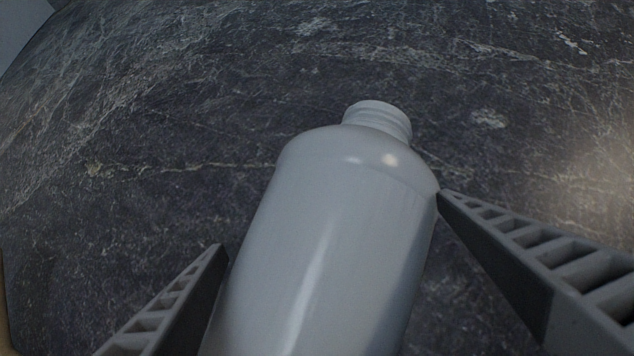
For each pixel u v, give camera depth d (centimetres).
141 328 8.1
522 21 25.4
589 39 23.1
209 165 23.5
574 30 23.9
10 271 22.8
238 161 23.1
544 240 7.3
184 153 24.5
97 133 28.5
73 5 52.5
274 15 31.3
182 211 22.1
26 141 31.8
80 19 46.4
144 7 40.5
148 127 27.0
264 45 29.0
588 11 25.0
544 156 19.0
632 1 24.9
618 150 17.9
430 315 16.2
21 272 22.5
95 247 22.1
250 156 23.1
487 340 14.9
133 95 29.9
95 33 40.9
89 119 30.0
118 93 30.8
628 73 20.7
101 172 25.7
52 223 24.3
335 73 25.5
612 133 18.6
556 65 22.3
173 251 20.7
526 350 14.1
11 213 26.4
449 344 15.2
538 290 5.7
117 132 27.7
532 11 25.9
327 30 28.4
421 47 25.4
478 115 21.4
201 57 30.2
